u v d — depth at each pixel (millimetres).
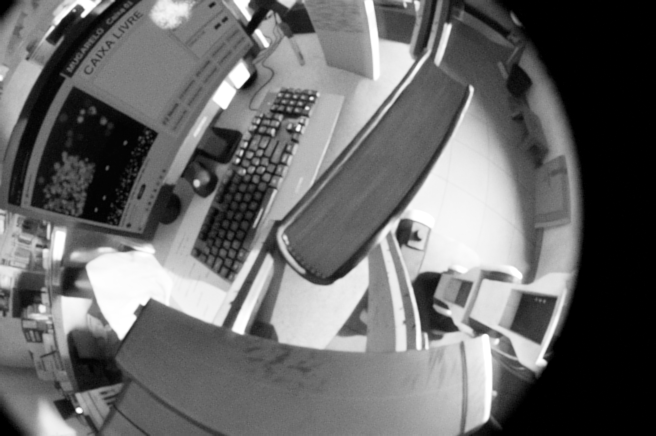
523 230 311
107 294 299
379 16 219
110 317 303
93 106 178
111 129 221
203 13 209
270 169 335
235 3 303
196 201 446
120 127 232
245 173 362
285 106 350
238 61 336
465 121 637
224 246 345
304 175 322
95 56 134
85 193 225
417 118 51
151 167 314
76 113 160
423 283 592
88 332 540
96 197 245
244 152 375
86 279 271
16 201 115
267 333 51
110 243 598
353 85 313
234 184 370
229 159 412
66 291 222
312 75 367
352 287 254
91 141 202
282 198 331
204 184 404
